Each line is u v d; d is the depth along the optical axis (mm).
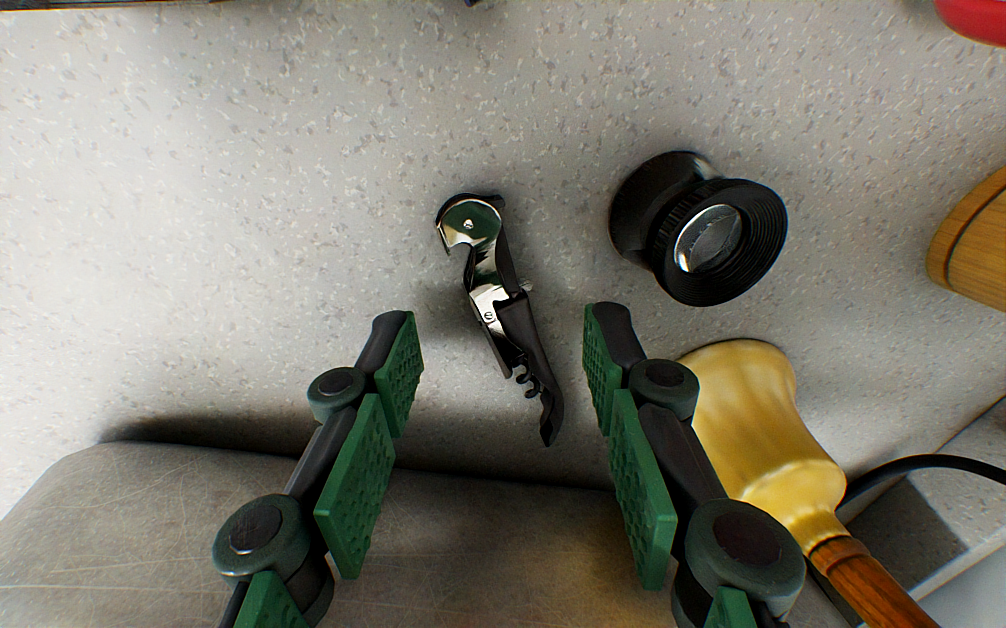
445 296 162
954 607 264
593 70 129
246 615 68
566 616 158
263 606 70
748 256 133
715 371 187
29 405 161
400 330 134
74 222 131
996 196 164
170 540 138
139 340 154
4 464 173
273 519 80
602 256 162
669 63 131
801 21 131
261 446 187
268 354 164
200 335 156
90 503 140
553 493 207
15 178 123
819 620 196
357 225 143
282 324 158
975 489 243
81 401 163
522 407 197
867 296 191
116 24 109
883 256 181
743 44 131
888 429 244
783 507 160
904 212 171
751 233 130
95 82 114
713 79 135
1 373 153
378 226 144
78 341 151
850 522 291
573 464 223
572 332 179
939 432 251
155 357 158
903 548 265
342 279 152
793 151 151
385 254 150
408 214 144
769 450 165
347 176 135
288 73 119
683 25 126
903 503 268
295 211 138
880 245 178
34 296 141
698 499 79
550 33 123
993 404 244
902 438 250
